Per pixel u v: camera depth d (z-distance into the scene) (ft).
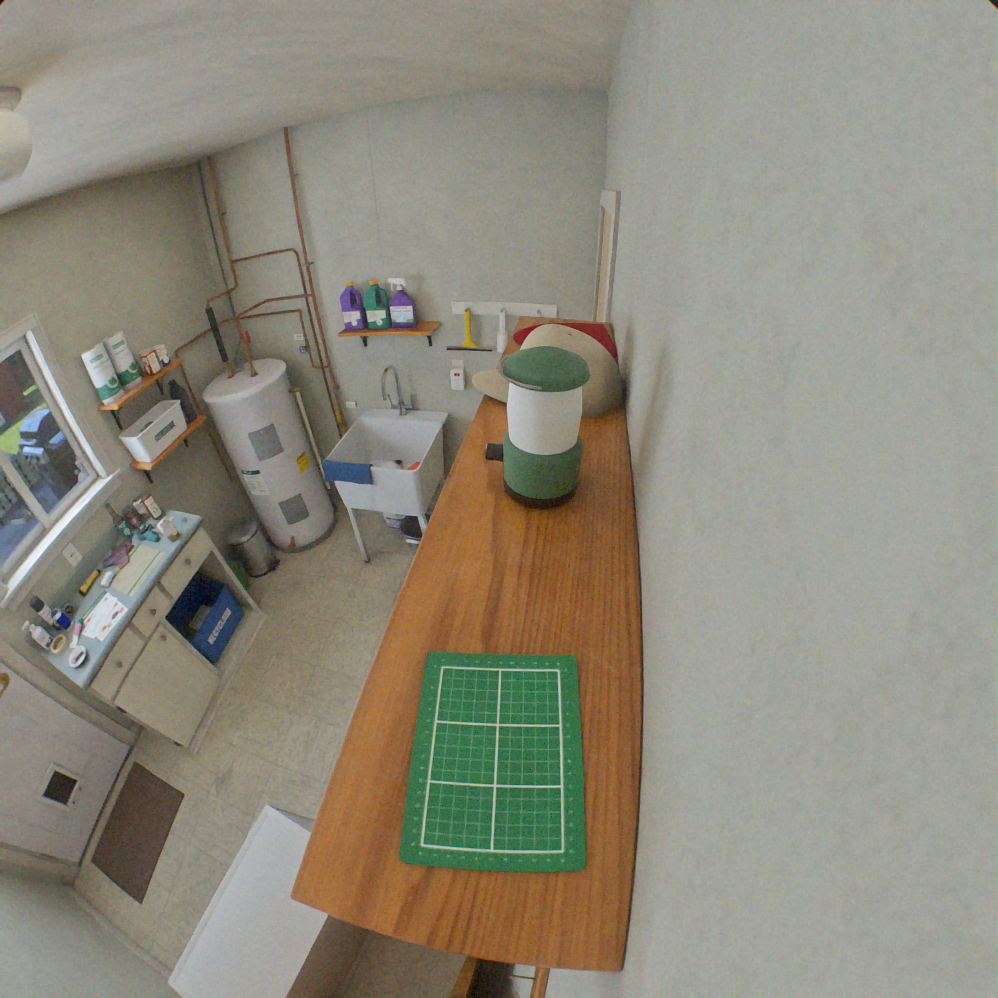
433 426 7.852
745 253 0.594
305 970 2.232
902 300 0.240
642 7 1.156
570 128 4.338
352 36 1.901
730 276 0.677
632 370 1.984
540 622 1.241
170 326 5.908
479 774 0.903
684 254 1.007
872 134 0.212
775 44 0.311
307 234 5.948
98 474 5.091
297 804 5.156
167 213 4.997
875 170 0.228
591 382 1.992
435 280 6.316
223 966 1.890
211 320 6.182
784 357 0.486
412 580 1.367
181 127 2.857
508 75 3.385
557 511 1.595
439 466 8.009
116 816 4.290
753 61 0.393
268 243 6.100
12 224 2.407
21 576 3.518
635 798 0.842
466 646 1.186
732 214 0.632
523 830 0.797
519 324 3.185
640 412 1.687
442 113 4.406
